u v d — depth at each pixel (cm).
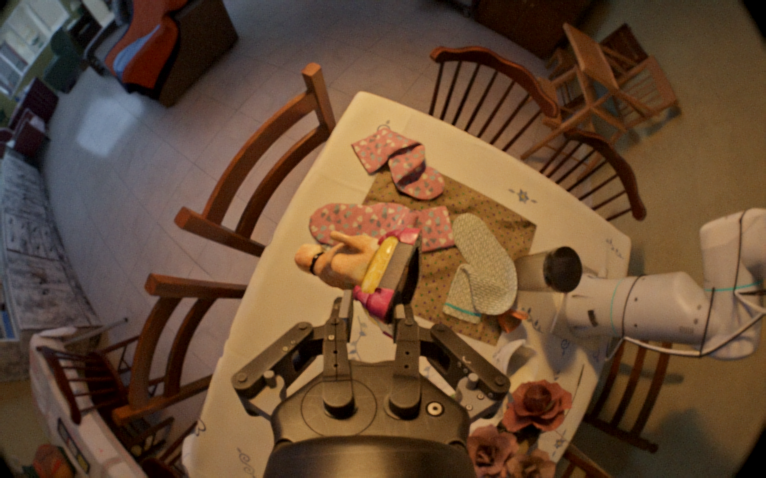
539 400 17.2
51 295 68.3
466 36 160.3
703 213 44.0
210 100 138.2
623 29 73.1
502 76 151.8
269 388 9.7
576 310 41.7
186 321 45.5
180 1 87.2
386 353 42.6
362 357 42.3
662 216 69.2
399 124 52.2
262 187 52.8
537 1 112.9
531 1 116.1
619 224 99.8
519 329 44.2
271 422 7.7
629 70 79.2
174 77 119.4
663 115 64.1
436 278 45.7
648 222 78.4
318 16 159.5
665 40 46.1
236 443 36.6
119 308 106.4
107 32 110.1
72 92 149.3
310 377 41.1
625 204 96.4
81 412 32.5
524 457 12.8
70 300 83.8
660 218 70.5
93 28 142.1
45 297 62.0
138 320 106.4
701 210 45.2
